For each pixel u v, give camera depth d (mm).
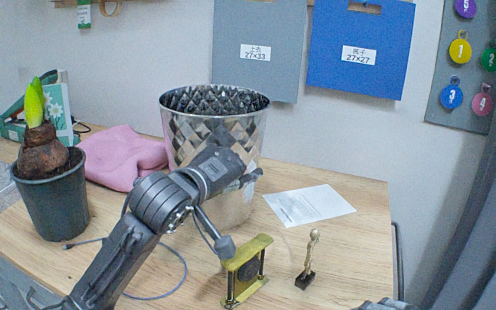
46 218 607
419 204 989
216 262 649
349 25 815
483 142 841
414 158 938
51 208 599
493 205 670
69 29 1144
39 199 578
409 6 742
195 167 486
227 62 964
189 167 483
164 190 396
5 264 659
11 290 739
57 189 589
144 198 389
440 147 897
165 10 996
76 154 665
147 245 400
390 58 813
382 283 608
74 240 662
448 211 964
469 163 881
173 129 627
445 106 834
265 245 552
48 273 562
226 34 930
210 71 1037
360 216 818
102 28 1096
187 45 1024
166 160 971
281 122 1032
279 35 885
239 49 937
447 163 907
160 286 578
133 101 1180
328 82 894
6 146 1052
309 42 904
